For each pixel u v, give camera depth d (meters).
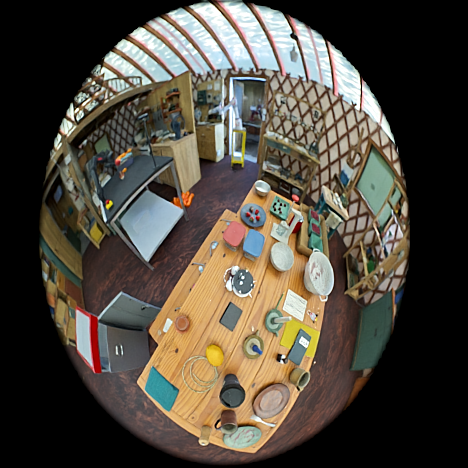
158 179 2.319
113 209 0.656
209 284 0.558
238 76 1.482
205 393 0.268
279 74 1.081
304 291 0.508
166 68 1.053
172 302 0.758
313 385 0.451
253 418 0.170
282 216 0.797
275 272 0.582
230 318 0.462
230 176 2.476
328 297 1.052
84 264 1.176
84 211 0.960
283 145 1.571
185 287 0.827
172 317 0.698
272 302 0.500
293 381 0.233
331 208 0.986
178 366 0.333
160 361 0.329
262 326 0.443
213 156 2.783
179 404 0.210
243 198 2.062
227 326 0.444
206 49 0.785
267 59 0.834
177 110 1.370
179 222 1.773
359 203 0.985
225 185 2.281
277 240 0.691
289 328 0.417
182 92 1.188
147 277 1.278
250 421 0.159
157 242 1.303
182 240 1.594
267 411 0.181
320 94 0.785
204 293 0.533
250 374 0.322
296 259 0.616
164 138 1.732
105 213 0.642
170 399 0.211
